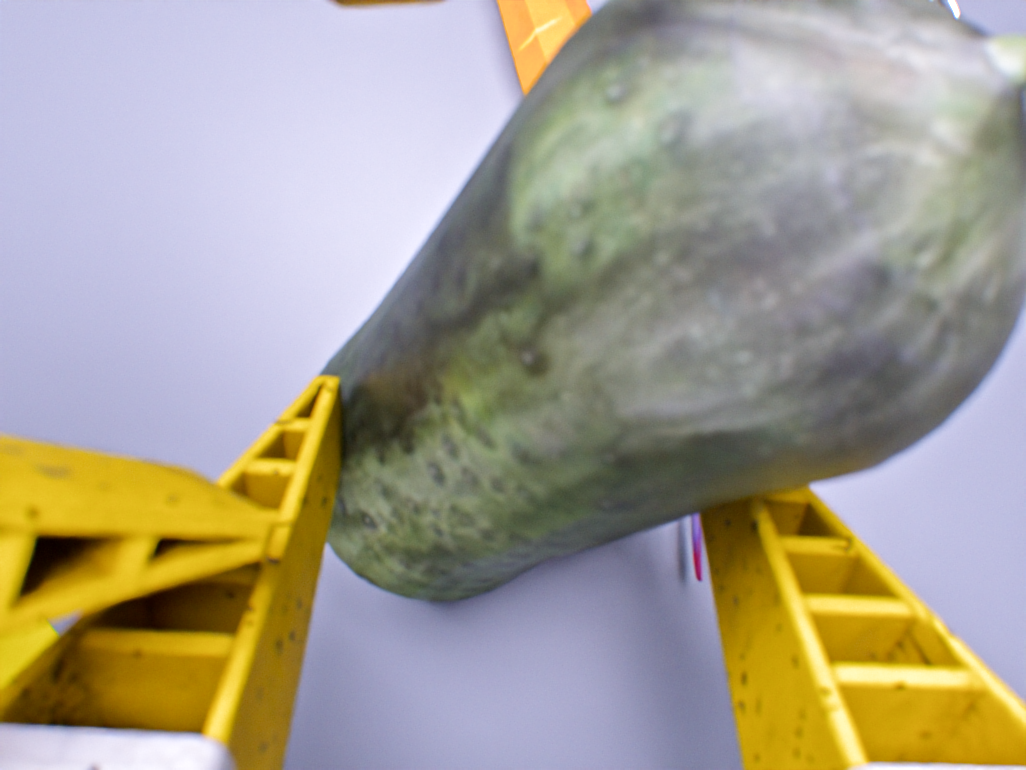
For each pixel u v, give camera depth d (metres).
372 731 0.209
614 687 0.207
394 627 0.214
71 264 0.241
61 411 0.232
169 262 0.239
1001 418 0.212
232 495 0.082
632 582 0.212
